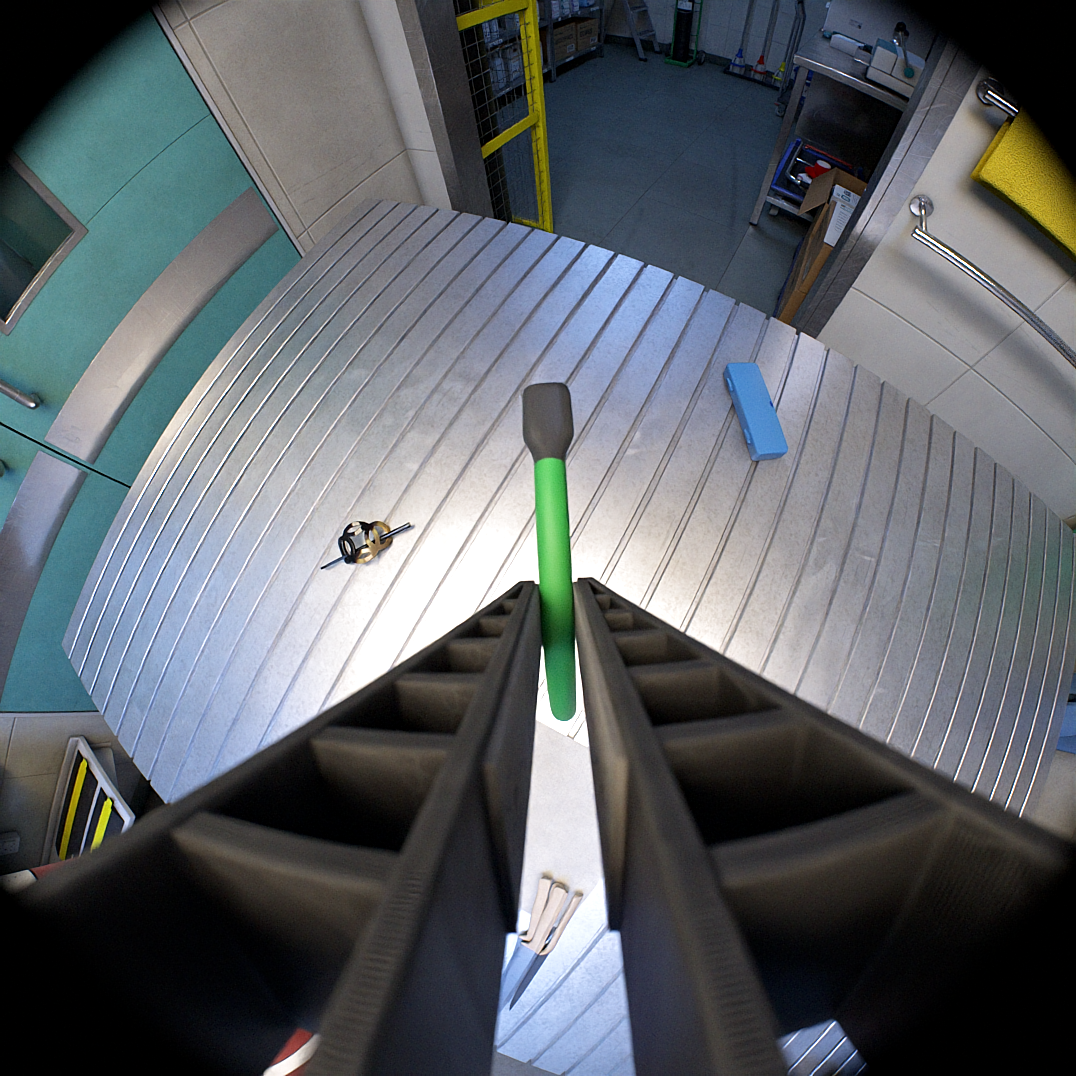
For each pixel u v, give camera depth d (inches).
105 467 27.49
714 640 20.44
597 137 77.97
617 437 23.96
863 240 22.99
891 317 26.76
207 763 20.31
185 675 22.02
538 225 65.28
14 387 15.98
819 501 21.90
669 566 21.71
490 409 25.14
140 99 13.67
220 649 22.35
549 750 19.61
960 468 21.48
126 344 24.56
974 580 19.36
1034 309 16.29
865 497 21.68
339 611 22.46
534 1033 14.37
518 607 2.90
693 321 25.98
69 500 24.94
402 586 22.58
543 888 16.91
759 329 25.48
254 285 33.14
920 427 22.57
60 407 21.31
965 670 18.04
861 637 19.53
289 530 24.12
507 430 24.64
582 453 23.85
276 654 22.03
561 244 28.95
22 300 14.75
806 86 68.89
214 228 26.02
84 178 14.13
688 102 83.86
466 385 25.79
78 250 16.88
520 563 22.41
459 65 28.07
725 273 62.07
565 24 78.55
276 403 27.02
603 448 23.84
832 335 32.64
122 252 20.17
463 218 30.95
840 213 37.79
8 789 21.12
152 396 29.25
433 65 26.10
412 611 22.16
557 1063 13.42
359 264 30.44
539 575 3.78
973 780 15.78
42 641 25.15
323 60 22.65
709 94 85.96
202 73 15.89
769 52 81.37
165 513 25.56
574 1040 14.02
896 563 20.39
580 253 28.94
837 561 20.85
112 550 25.28
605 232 66.56
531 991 15.43
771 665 19.75
